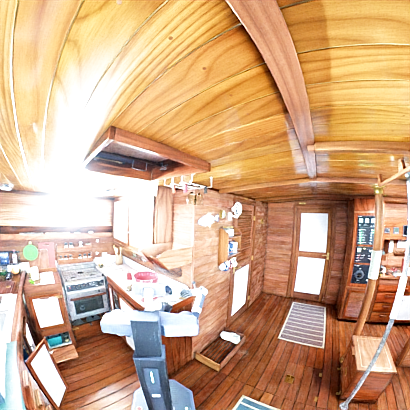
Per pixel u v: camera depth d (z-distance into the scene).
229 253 1.916
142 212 1.673
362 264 1.774
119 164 1.093
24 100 0.245
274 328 2.031
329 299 2.452
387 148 0.423
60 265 1.678
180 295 1.403
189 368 1.332
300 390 0.884
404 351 0.624
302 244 2.948
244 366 1.352
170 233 1.685
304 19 0.143
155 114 0.472
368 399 0.448
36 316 0.983
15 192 1.143
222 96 0.403
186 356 1.409
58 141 0.516
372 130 0.401
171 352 1.247
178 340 1.332
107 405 0.677
